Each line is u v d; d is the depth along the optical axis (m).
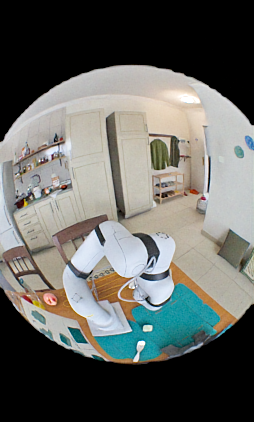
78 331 0.284
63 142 1.726
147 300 0.339
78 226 0.836
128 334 0.325
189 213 2.533
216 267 1.300
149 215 2.613
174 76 0.502
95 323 0.315
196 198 3.135
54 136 1.606
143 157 2.129
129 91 1.460
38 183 1.838
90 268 0.354
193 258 1.539
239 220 1.192
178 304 0.441
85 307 0.234
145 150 2.085
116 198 2.686
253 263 0.829
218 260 1.389
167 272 0.314
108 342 0.270
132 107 1.974
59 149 1.788
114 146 1.963
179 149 2.776
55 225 1.782
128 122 1.712
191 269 1.390
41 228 1.666
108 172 1.873
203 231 1.883
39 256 1.710
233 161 1.022
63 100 1.083
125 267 0.228
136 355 0.178
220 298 0.869
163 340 0.267
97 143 1.596
